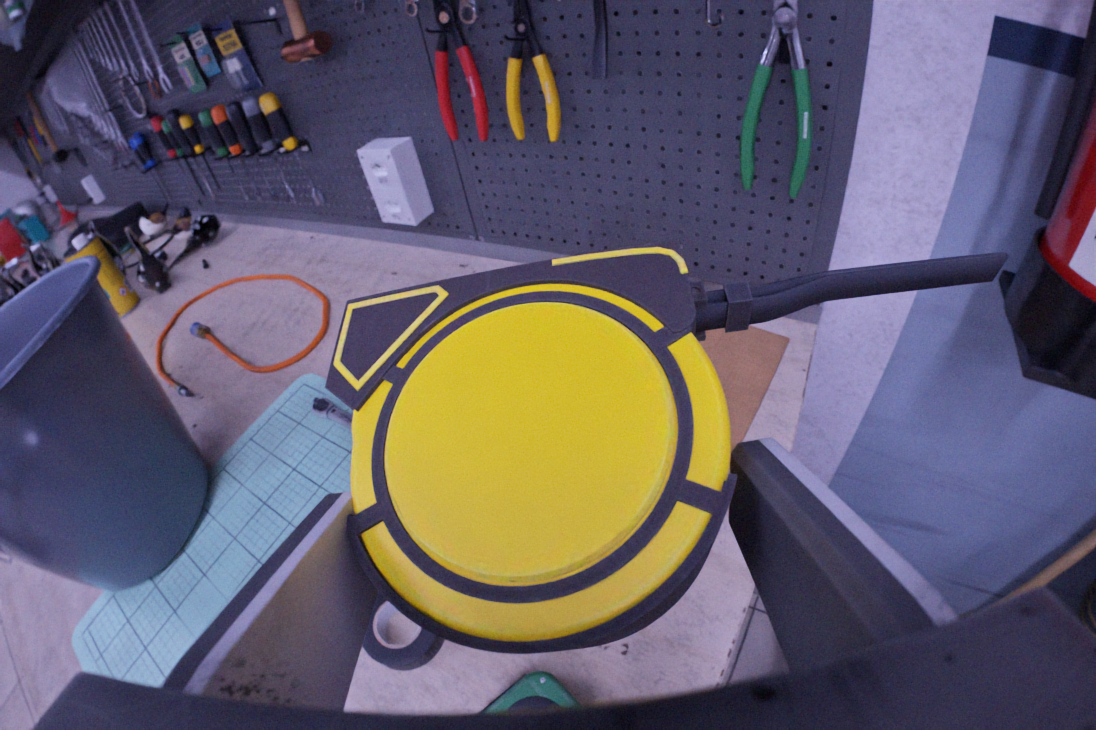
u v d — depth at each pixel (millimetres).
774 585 71
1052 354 287
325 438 529
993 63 277
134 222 1250
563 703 283
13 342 396
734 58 382
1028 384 434
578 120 507
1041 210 269
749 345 525
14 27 430
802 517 63
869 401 585
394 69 568
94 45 874
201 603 396
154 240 1220
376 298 116
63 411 295
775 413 460
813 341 519
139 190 1349
